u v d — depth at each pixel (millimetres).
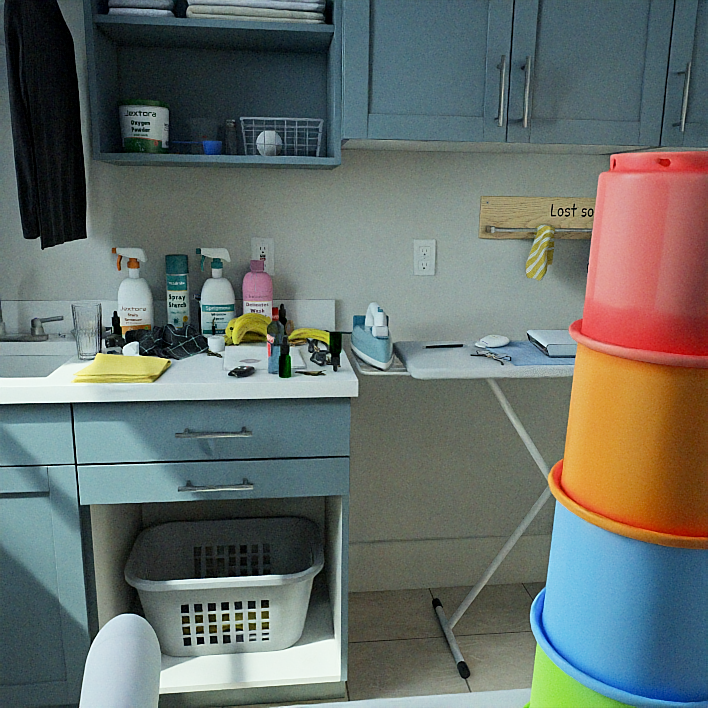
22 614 1611
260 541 2070
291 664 1798
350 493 2284
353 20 1664
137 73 1916
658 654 261
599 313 260
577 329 284
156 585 1707
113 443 1541
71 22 1887
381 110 1724
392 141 1767
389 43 1692
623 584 262
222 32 1738
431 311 2183
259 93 1965
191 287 2078
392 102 1723
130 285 1943
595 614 271
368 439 2250
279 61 1953
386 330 1823
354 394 1562
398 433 2258
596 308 262
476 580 2395
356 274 2130
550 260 2154
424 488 2312
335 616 1886
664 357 237
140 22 1664
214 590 1751
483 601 2303
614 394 255
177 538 2039
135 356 1652
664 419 244
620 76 1776
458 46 1713
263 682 1738
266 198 2049
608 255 254
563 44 1742
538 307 2223
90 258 2026
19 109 1427
